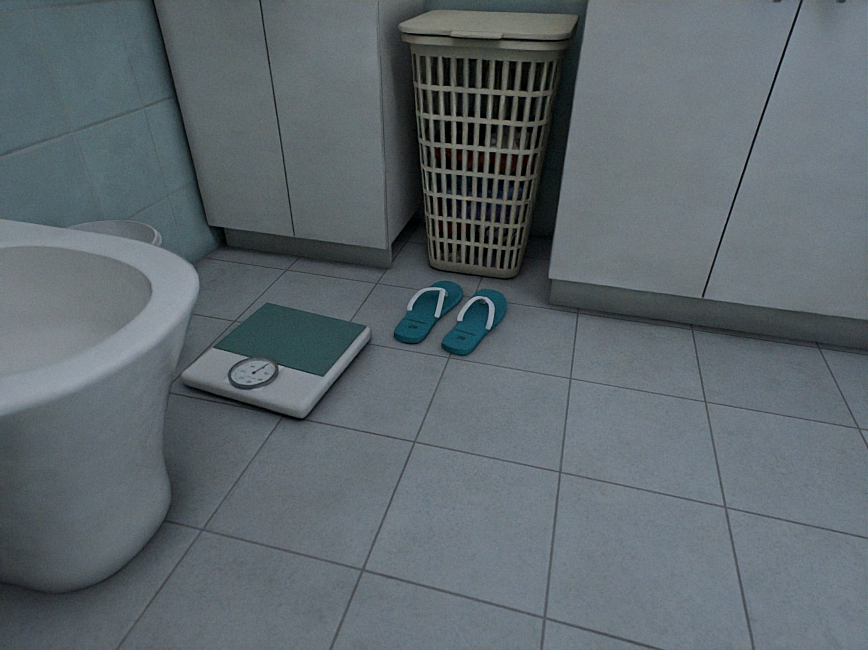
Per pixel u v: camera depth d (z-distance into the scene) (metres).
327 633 0.729
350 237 1.436
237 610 0.753
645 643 0.725
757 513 0.888
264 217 1.471
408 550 0.825
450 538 0.842
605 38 1.001
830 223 1.070
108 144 1.196
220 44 1.256
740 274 1.163
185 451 0.978
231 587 0.778
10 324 0.784
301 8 1.172
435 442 1.000
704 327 1.304
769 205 1.079
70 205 1.131
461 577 0.792
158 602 0.762
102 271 0.749
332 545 0.831
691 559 0.821
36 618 0.746
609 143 1.091
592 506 0.893
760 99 0.992
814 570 0.812
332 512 0.878
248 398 1.049
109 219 1.227
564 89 1.459
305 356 1.129
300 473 0.940
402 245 1.631
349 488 0.915
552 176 1.585
